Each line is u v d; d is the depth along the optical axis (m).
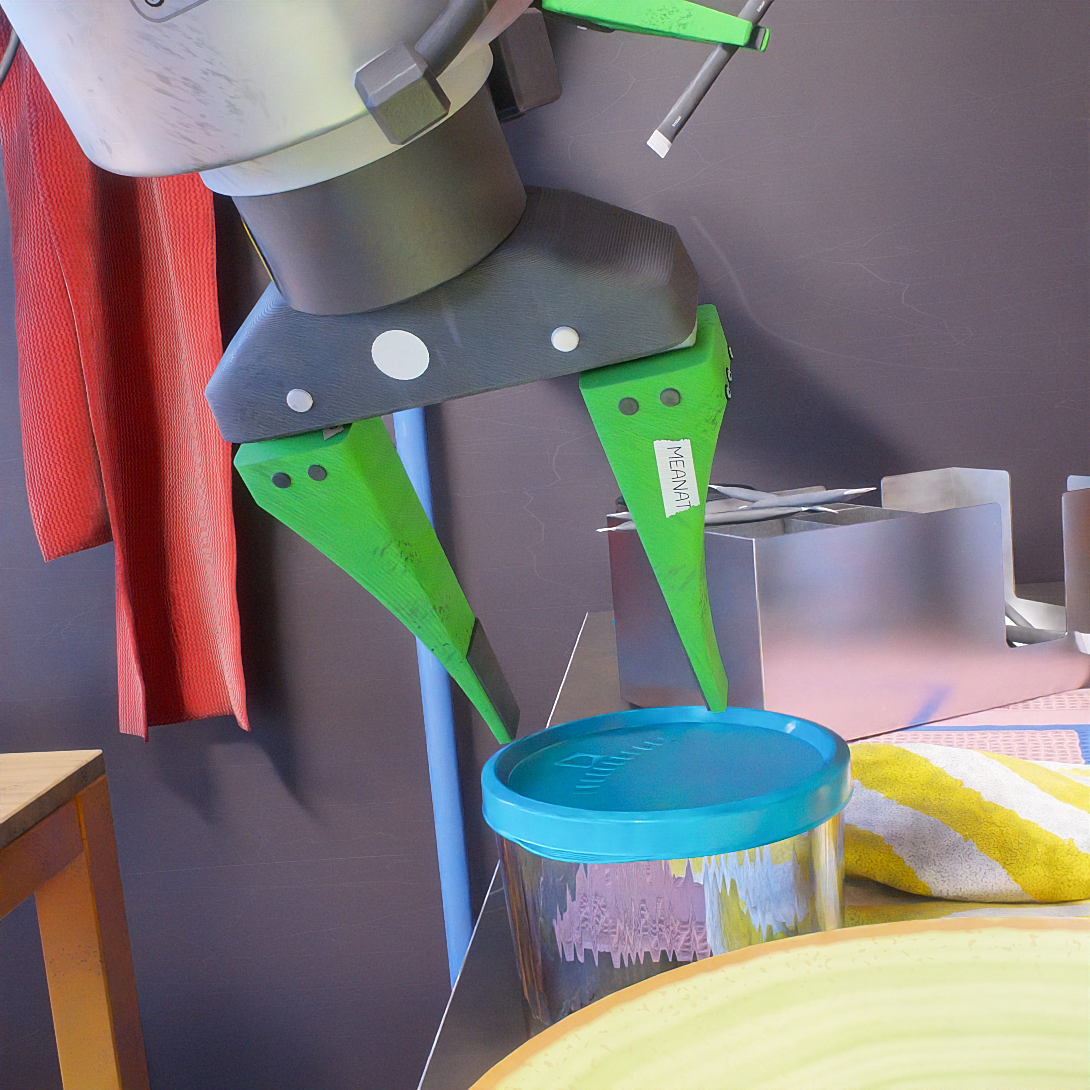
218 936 1.258
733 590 0.711
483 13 0.246
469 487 1.171
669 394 0.317
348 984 1.253
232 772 1.232
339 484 0.346
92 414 1.079
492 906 0.571
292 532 1.192
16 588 1.225
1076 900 0.500
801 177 1.106
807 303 1.121
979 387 1.118
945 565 0.736
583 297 0.301
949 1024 0.326
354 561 0.363
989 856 0.492
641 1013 0.321
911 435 1.129
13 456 1.206
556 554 1.173
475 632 0.390
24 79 1.058
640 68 1.105
